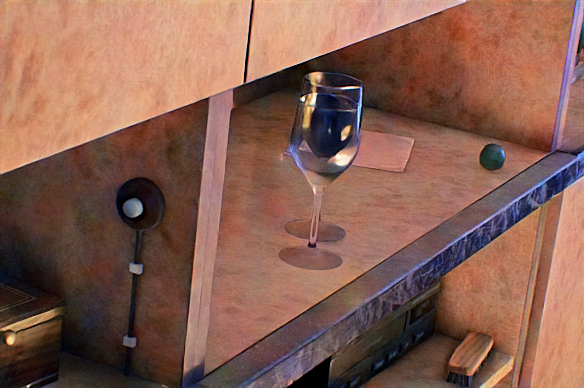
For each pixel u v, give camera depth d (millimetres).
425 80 2205
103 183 1366
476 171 2037
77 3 1070
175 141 1324
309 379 2008
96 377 1386
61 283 1411
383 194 1915
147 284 1370
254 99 2223
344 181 1944
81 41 1085
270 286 1616
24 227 1416
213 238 1366
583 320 2430
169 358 1377
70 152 1374
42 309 1329
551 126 2139
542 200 2043
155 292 1368
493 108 2170
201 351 1397
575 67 2496
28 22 1028
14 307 1324
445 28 2174
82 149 1368
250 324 1525
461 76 2180
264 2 1299
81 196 1380
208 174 1329
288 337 1507
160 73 1185
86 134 1118
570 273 2301
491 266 2225
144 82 1168
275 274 1647
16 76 1031
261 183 1904
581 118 2321
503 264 2216
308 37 1384
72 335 1419
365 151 2057
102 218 1375
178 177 1331
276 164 1976
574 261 2305
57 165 1384
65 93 1084
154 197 1334
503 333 2240
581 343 2453
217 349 1465
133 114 1166
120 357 1401
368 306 1613
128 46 1138
